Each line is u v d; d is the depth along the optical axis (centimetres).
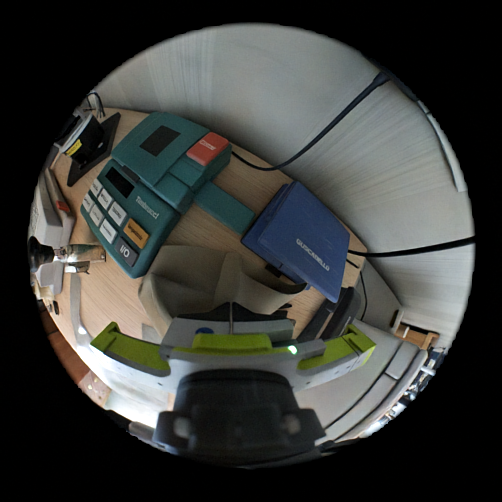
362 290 25.7
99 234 11.2
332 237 14.9
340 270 13.9
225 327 8.1
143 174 11.5
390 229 16.0
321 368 5.4
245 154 19.0
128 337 5.9
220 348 5.0
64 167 10.1
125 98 11.4
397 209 12.2
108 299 14.3
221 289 14.6
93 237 14.0
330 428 6.7
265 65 5.8
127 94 10.3
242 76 7.8
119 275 15.1
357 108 6.1
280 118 12.2
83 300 12.6
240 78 8.1
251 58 5.3
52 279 7.6
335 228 15.6
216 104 13.1
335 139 11.0
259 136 16.7
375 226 18.4
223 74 7.9
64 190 11.0
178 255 16.3
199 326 7.8
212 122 17.1
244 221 16.3
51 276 7.3
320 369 5.4
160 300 11.4
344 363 5.4
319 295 20.5
